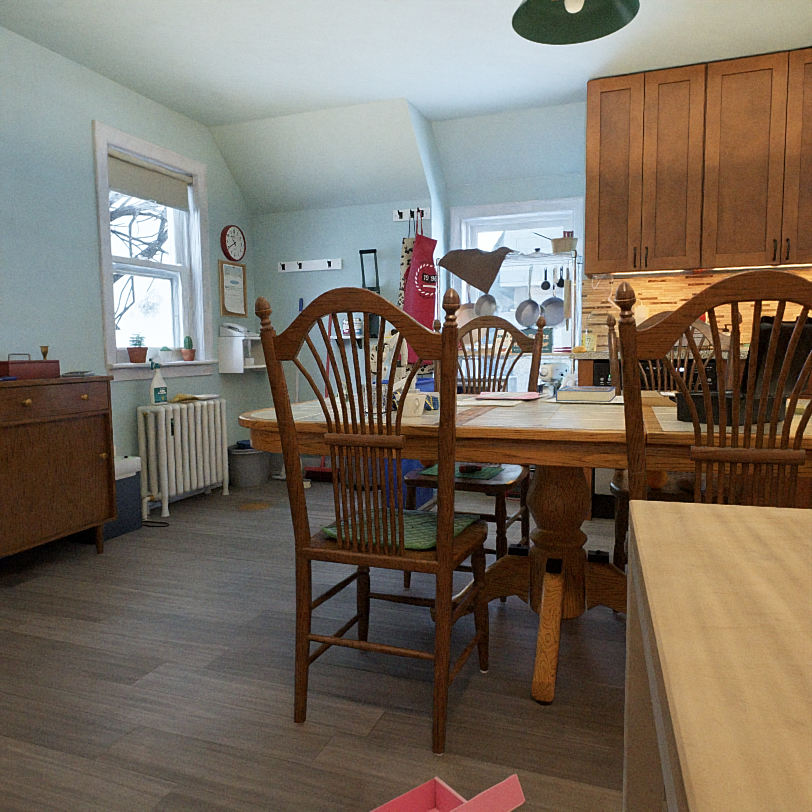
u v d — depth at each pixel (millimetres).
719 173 3471
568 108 4055
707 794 151
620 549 2301
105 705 1769
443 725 1534
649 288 3930
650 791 428
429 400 2057
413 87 3751
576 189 4393
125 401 3751
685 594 271
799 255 3370
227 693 1824
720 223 3490
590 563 2053
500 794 1123
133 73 3520
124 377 3720
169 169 4075
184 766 1507
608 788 1417
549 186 4453
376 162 4288
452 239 4699
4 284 3033
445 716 1539
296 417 1874
